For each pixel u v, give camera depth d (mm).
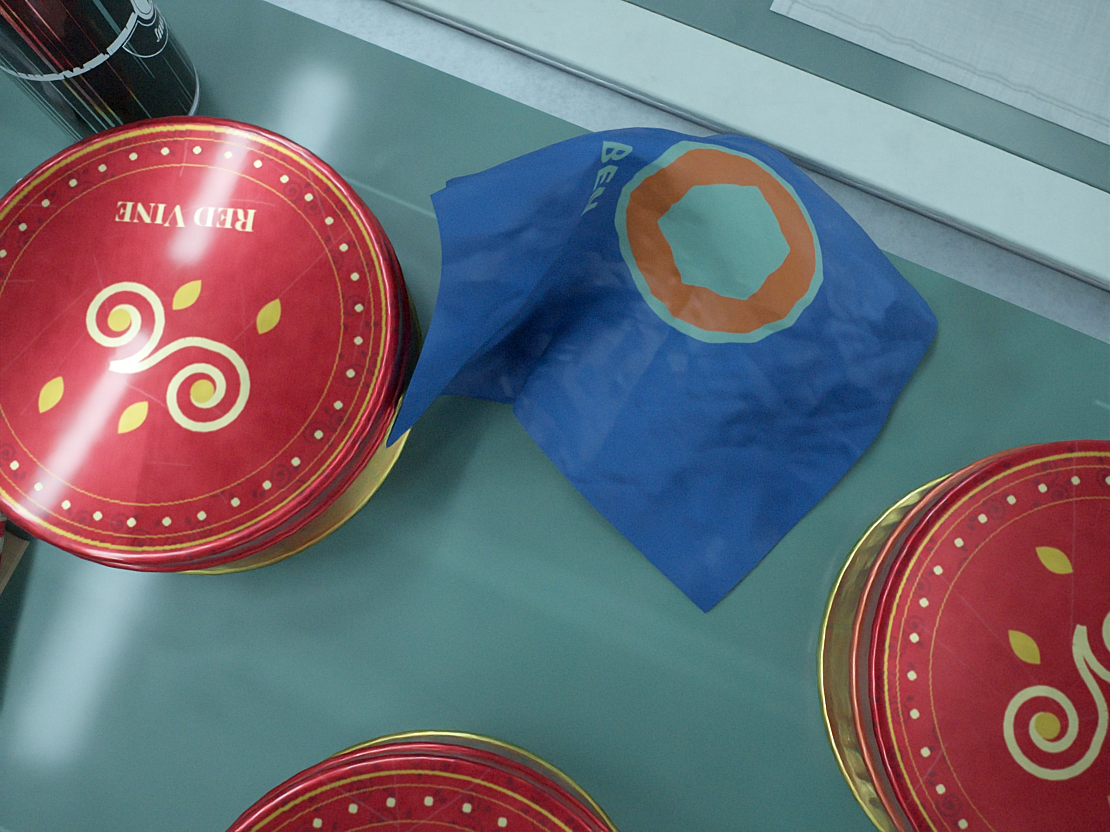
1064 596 302
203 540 307
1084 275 388
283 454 314
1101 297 390
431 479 370
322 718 350
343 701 351
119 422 317
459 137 404
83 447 315
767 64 406
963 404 376
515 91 413
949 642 299
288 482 312
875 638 298
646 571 362
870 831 340
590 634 356
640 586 360
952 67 404
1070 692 295
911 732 293
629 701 351
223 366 321
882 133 398
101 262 330
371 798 289
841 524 365
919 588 303
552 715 350
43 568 363
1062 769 290
